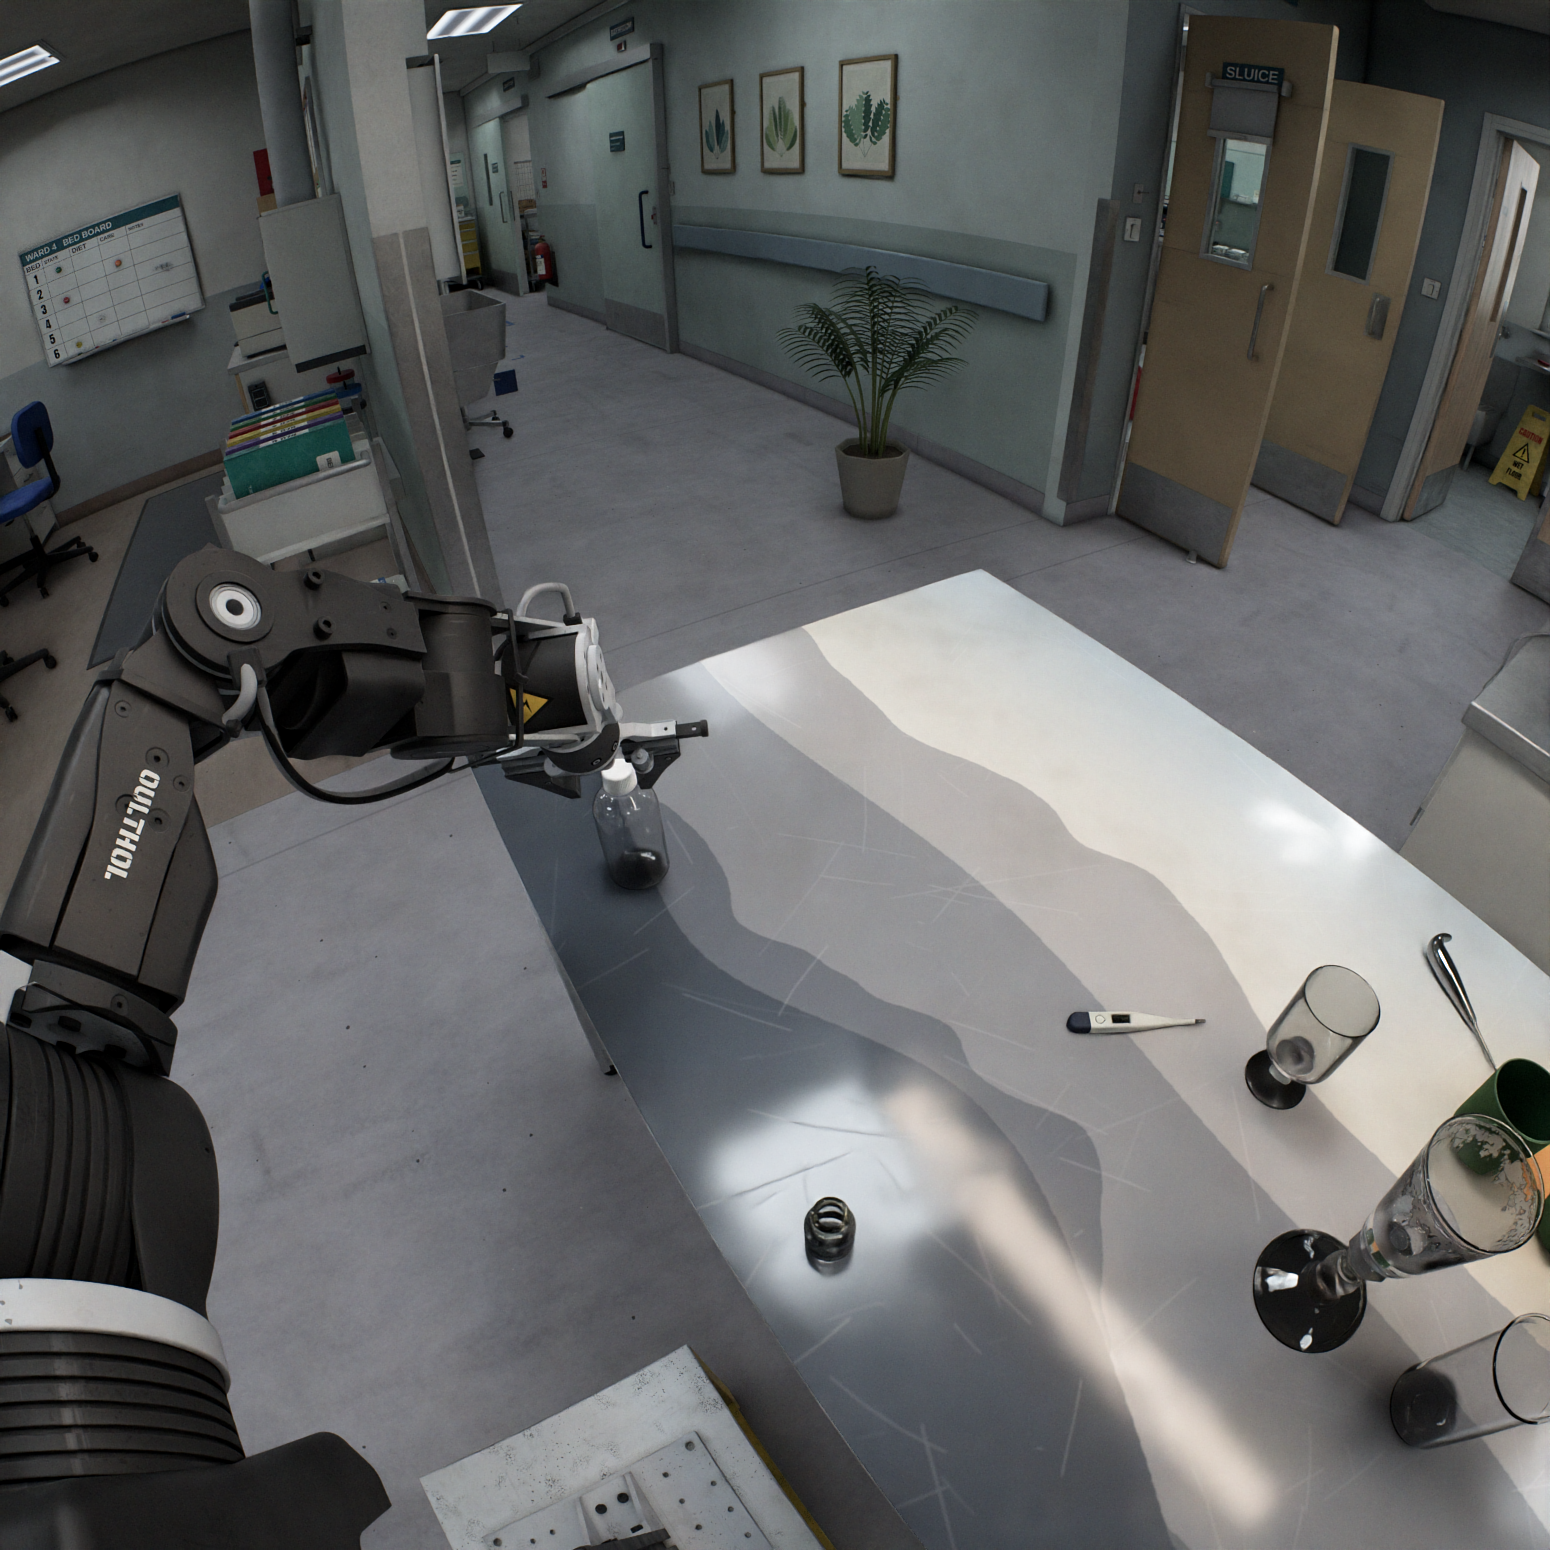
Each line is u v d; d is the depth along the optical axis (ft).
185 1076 4.415
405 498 8.314
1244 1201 1.759
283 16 4.803
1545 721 2.670
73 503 12.425
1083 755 3.034
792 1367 3.460
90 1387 0.343
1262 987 2.240
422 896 5.689
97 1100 0.547
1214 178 7.218
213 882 0.771
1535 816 2.655
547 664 1.484
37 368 10.480
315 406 5.991
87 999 0.579
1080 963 2.331
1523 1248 1.528
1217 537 9.475
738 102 11.974
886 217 10.517
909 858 2.648
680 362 17.083
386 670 1.085
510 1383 3.311
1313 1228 1.682
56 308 10.075
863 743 3.079
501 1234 3.910
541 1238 3.912
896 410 12.300
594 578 9.250
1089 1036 2.146
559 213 20.929
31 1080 0.485
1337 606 9.121
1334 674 7.961
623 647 8.131
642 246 16.885
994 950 2.373
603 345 18.881
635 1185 4.176
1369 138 7.693
